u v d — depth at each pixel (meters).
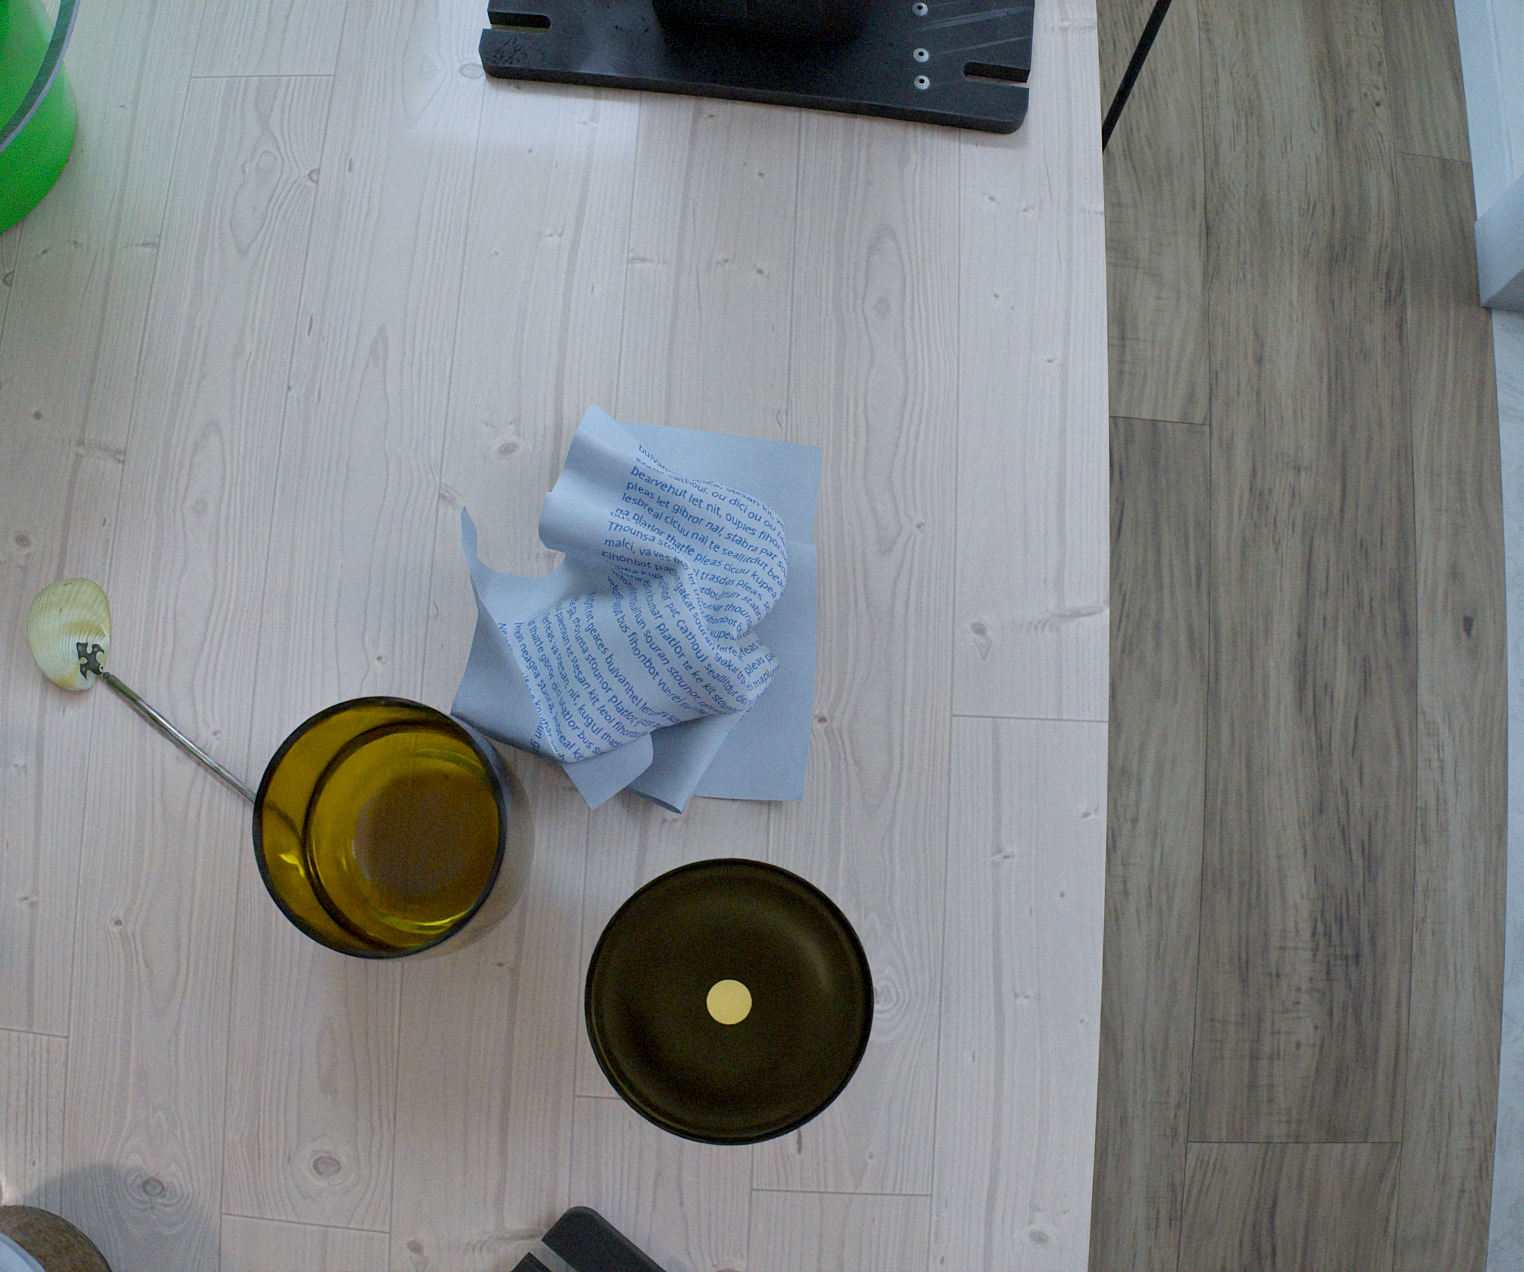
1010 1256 0.511
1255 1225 1.223
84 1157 0.513
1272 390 1.362
